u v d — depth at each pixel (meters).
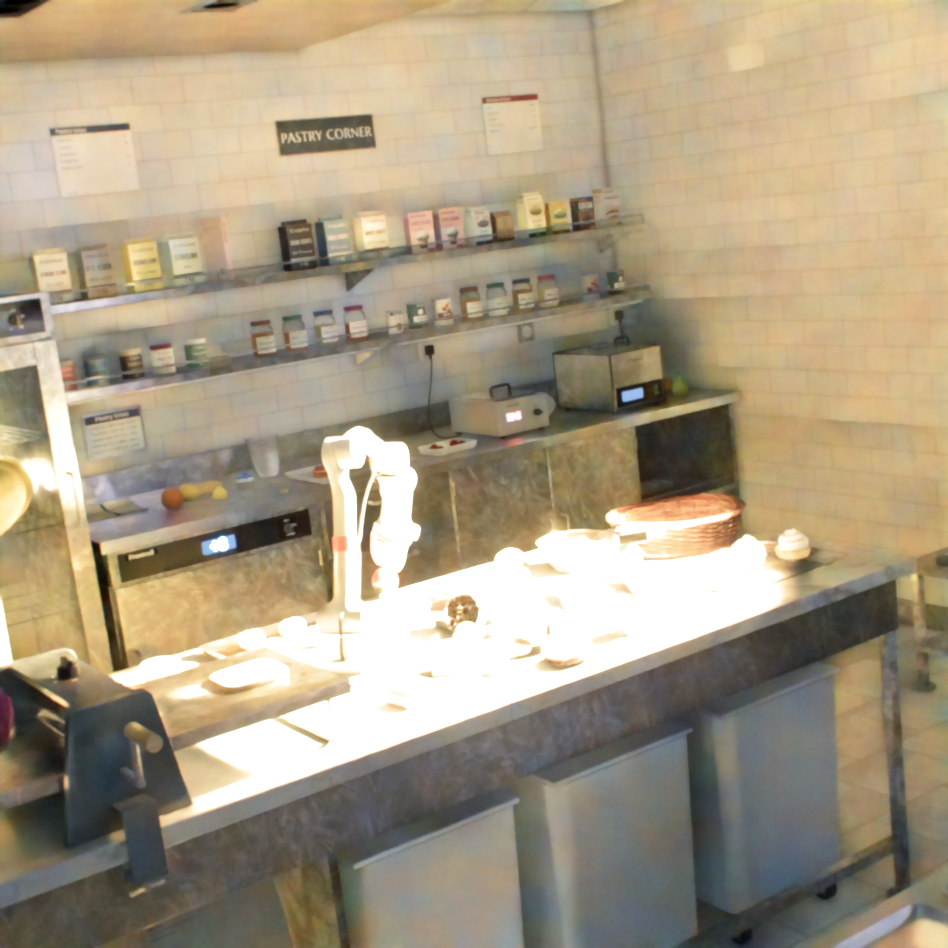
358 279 5.734
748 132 5.801
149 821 2.336
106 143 5.201
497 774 2.803
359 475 5.203
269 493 5.082
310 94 5.651
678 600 3.276
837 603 3.323
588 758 3.128
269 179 5.587
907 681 5.066
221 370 5.246
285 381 5.712
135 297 5.033
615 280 6.332
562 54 6.329
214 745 2.705
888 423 5.537
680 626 3.085
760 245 5.876
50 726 2.580
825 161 5.517
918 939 1.671
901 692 4.970
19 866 2.272
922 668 4.954
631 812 3.158
